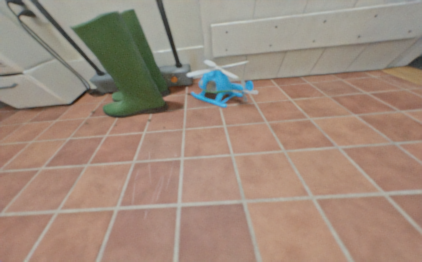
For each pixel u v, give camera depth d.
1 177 0.411
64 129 0.557
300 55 0.592
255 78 0.695
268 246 0.245
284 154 0.378
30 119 0.641
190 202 0.311
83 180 0.378
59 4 0.508
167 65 0.728
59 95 0.630
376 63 0.632
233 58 0.598
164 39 0.630
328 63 0.628
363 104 0.498
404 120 0.426
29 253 0.271
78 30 0.303
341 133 0.412
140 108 0.549
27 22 0.551
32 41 0.557
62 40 0.614
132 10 0.391
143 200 0.324
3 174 0.418
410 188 0.291
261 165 0.361
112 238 0.275
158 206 0.312
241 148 0.406
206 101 0.596
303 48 0.550
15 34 0.508
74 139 0.506
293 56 0.595
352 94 0.550
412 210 0.263
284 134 0.430
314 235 0.250
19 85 0.567
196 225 0.278
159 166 0.388
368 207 0.273
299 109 0.511
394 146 0.365
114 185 0.358
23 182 0.391
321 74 0.693
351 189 0.300
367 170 0.326
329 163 0.347
